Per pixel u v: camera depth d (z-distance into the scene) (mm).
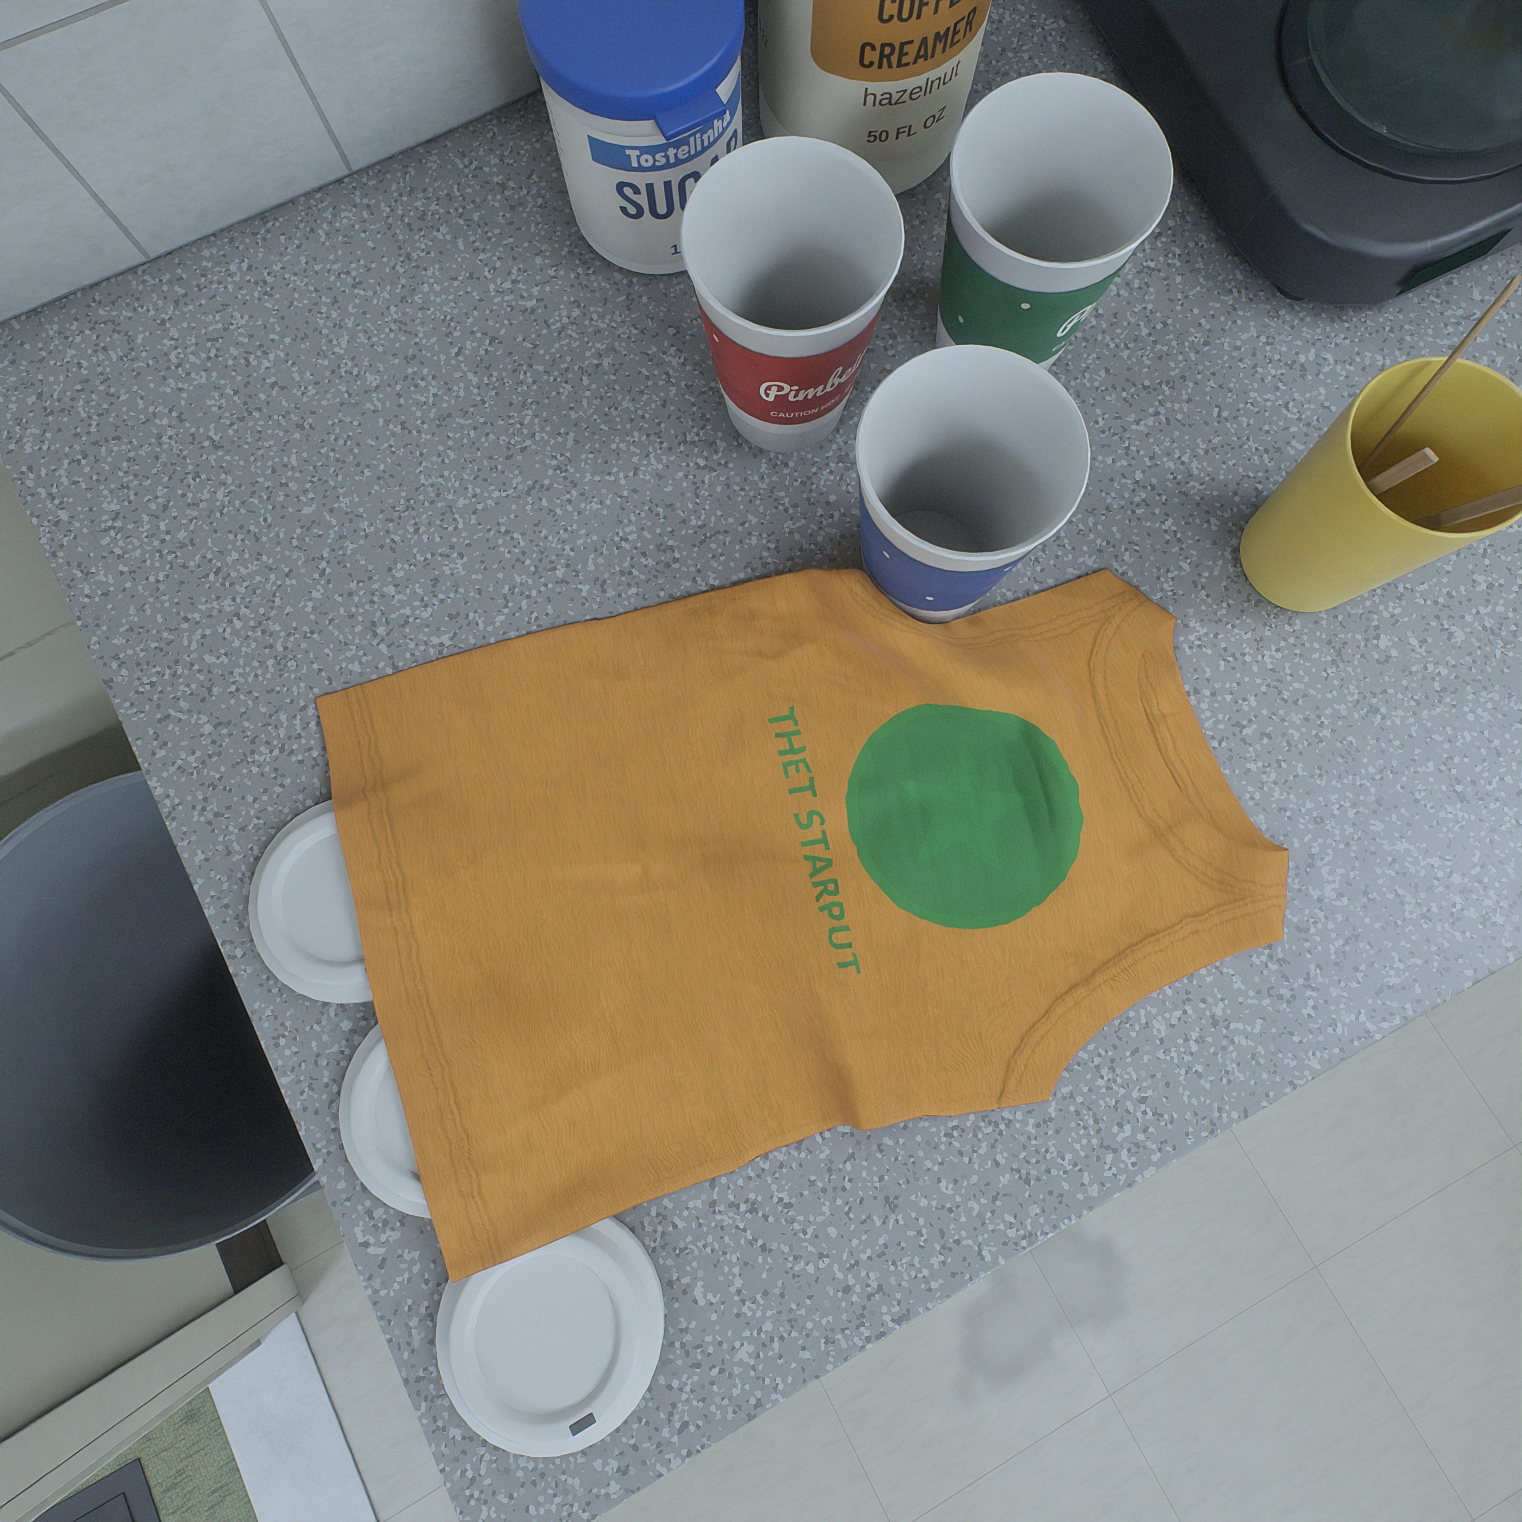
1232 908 436
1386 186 459
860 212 402
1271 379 491
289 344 492
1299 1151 1283
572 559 471
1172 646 462
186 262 501
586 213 474
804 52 437
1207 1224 1265
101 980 935
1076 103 402
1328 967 435
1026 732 442
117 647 461
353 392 487
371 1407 1219
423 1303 406
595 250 504
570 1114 411
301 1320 1237
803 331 372
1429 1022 1316
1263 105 468
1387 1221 1267
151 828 881
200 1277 1110
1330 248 459
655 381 490
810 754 450
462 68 490
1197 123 484
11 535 625
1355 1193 1273
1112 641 461
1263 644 464
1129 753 451
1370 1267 1256
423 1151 398
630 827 442
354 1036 426
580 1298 394
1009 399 387
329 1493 1197
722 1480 1205
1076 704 449
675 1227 412
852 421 486
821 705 455
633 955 431
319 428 483
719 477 479
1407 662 462
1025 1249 411
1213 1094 424
